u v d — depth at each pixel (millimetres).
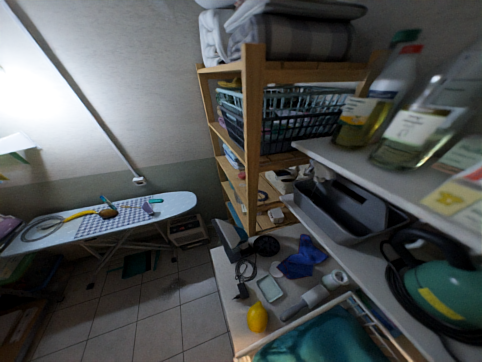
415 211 243
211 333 1129
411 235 371
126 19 639
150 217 1061
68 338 1113
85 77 717
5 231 945
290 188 783
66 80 705
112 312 1233
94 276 1433
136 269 1502
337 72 395
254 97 372
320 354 424
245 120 411
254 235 964
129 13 631
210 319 1194
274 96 420
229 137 772
